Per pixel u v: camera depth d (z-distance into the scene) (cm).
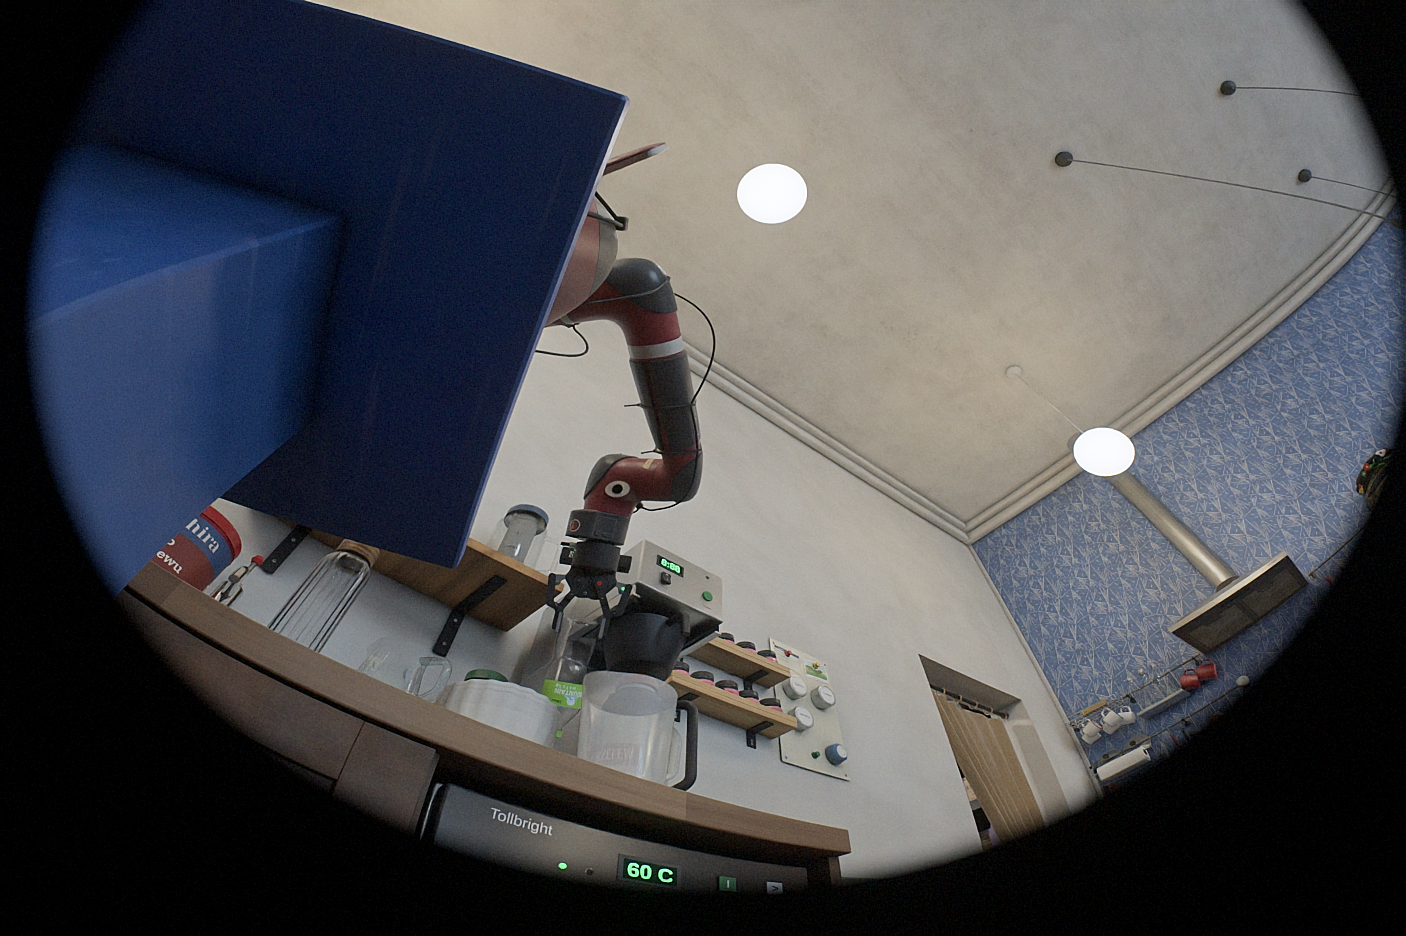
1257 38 258.0
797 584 215.0
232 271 13.6
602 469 101.6
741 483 253.7
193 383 13.6
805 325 325.0
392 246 18.7
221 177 17.6
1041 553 336.3
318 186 17.8
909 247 306.6
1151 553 284.1
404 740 43.9
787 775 134.0
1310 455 250.6
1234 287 317.1
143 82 16.1
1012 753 218.3
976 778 189.1
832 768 143.8
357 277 19.1
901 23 260.8
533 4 256.0
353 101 16.7
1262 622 213.6
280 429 19.1
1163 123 278.7
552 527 160.5
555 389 220.2
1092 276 314.0
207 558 56.3
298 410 20.0
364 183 17.8
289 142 17.2
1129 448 241.4
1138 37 261.1
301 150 17.3
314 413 21.4
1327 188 291.0
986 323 325.4
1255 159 285.4
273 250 15.0
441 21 257.9
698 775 119.7
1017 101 275.4
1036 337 329.4
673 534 193.2
